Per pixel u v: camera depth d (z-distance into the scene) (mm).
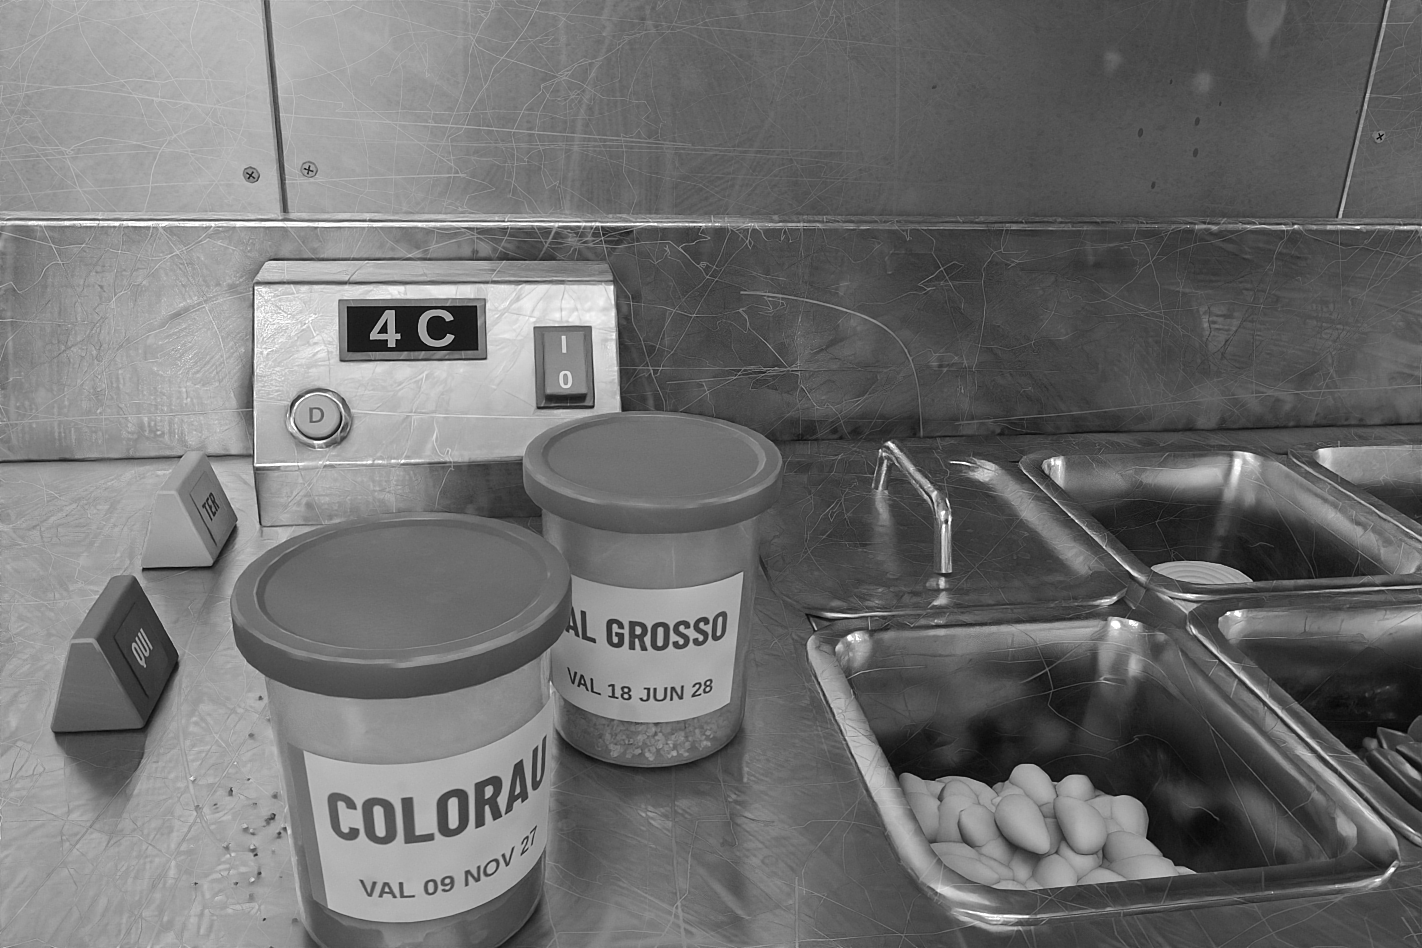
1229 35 682
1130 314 711
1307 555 666
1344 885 369
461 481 585
